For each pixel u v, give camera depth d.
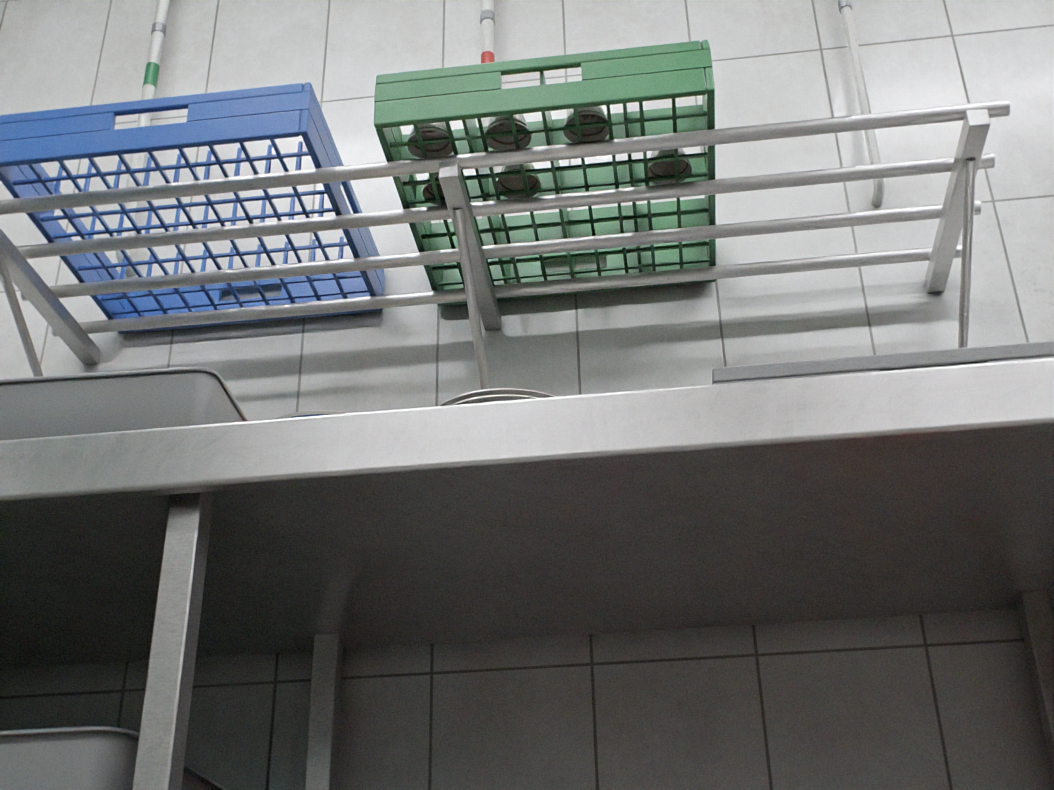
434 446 1.392
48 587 1.790
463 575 1.777
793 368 1.496
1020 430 1.328
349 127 2.582
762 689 1.928
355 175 1.966
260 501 1.552
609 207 2.222
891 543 1.702
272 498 1.545
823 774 1.857
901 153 2.373
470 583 1.804
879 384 1.359
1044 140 2.346
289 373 2.314
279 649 2.044
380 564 1.736
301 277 2.388
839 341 2.199
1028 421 1.317
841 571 1.788
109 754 1.376
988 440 1.443
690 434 1.359
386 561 1.727
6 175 1.997
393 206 2.469
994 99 2.406
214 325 2.372
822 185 2.362
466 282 2.043
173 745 1.315
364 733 1.975
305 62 2.686
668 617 1.943
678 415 1.372
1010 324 2.172
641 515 1.608
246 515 1.587
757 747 1.888
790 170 2.388
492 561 1.734
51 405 1.569
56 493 1.427
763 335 2.224
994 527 1.661
